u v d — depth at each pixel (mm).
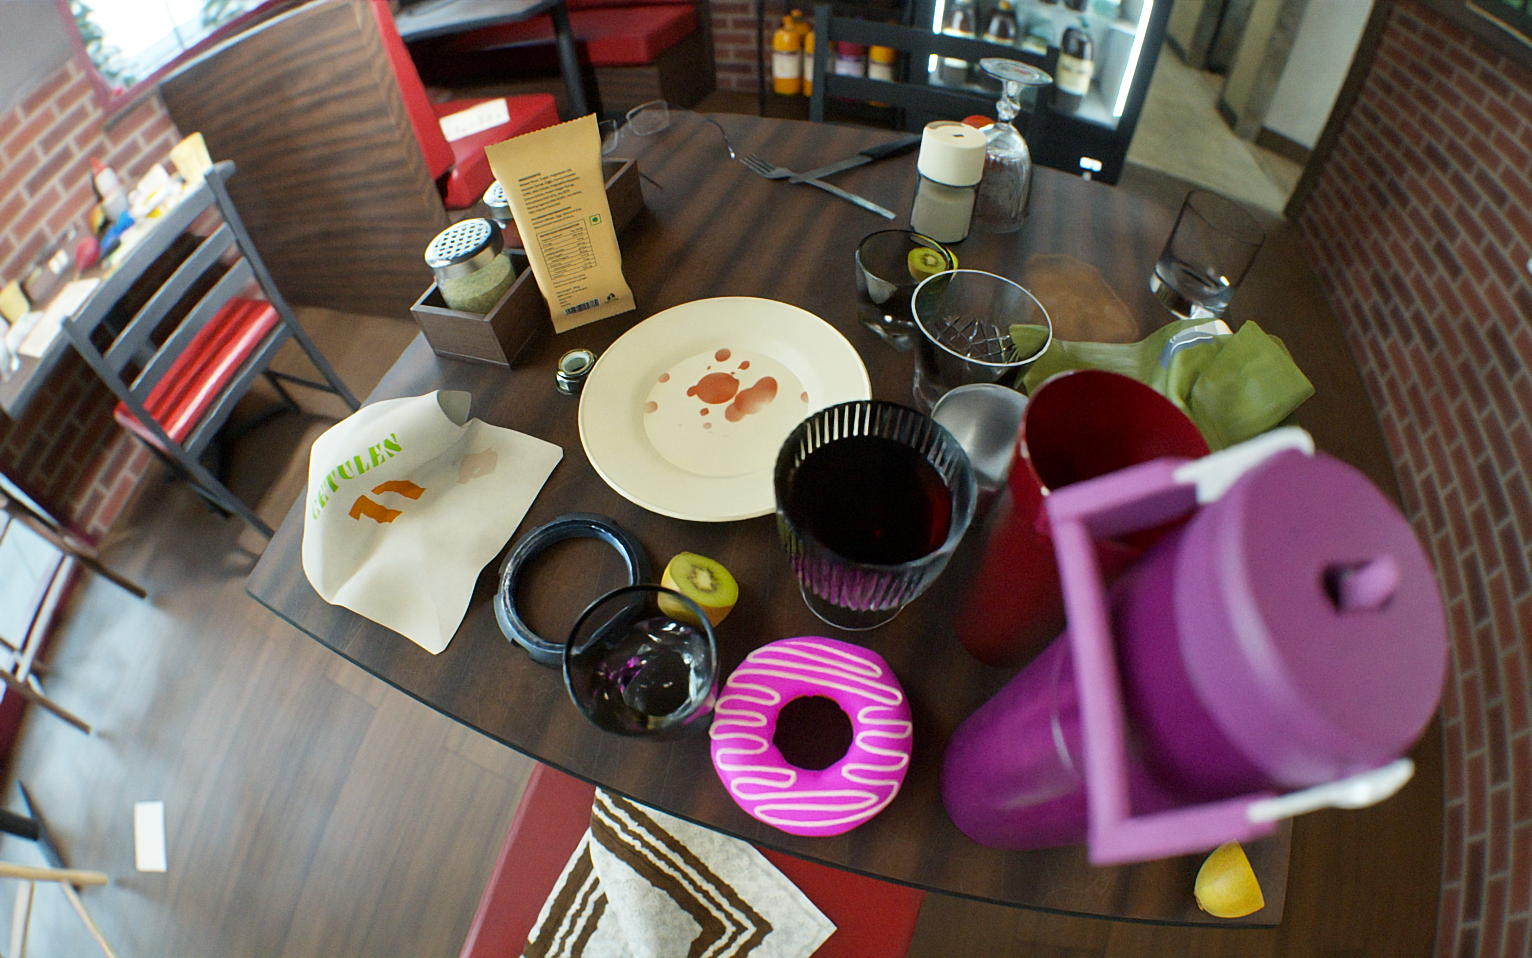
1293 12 1835
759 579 363
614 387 425
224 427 1383
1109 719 112
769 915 474
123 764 872
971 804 243
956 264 473
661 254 539
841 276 515
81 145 789
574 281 433
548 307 447
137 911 679
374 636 340
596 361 445
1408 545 92
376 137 1067
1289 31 1934
